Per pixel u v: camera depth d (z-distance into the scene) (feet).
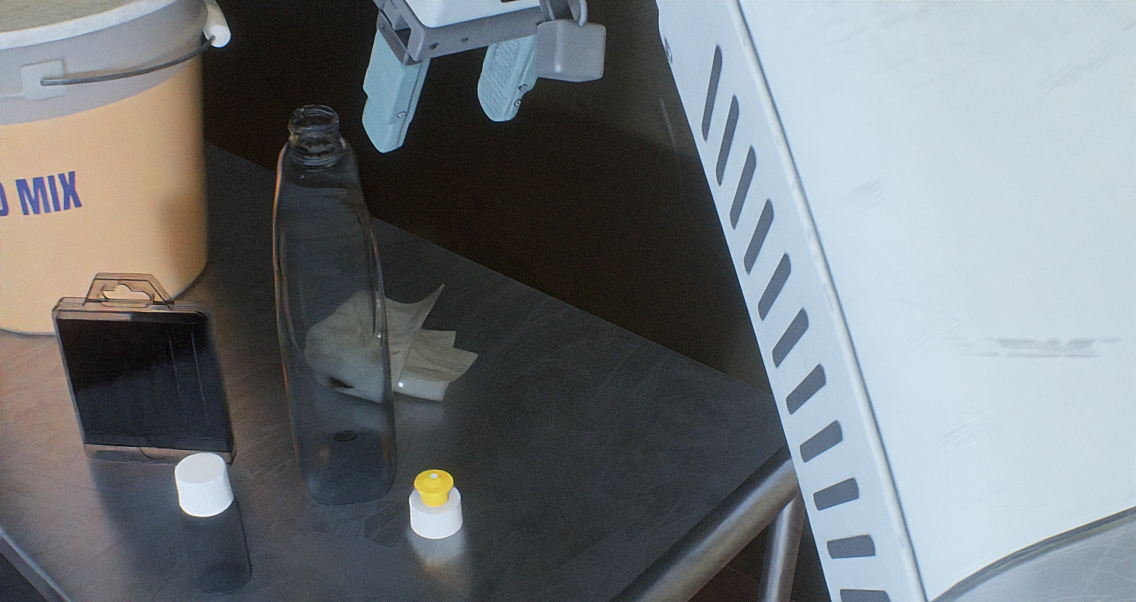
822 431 0.505
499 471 2.621
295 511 2.496
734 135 0.527
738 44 0.470
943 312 0.408
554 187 5.337
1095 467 0.392
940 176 0.416
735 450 2.689
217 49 6.603
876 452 0.430
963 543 0.400
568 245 5.425
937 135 0.419
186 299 3.191
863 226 0.426
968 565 0.398
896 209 0.419
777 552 2.956
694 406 2.826
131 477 2.569
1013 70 0.423
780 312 0.533
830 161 0.434
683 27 0.574
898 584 0.434
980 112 0.420
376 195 6.179
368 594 2.299
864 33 0.430
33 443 2.654
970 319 0.406
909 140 0.420
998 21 0.427
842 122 0.430
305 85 6.204
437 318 3.130
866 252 0.425
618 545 2.429
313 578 2.331
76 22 2.576
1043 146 0.417
